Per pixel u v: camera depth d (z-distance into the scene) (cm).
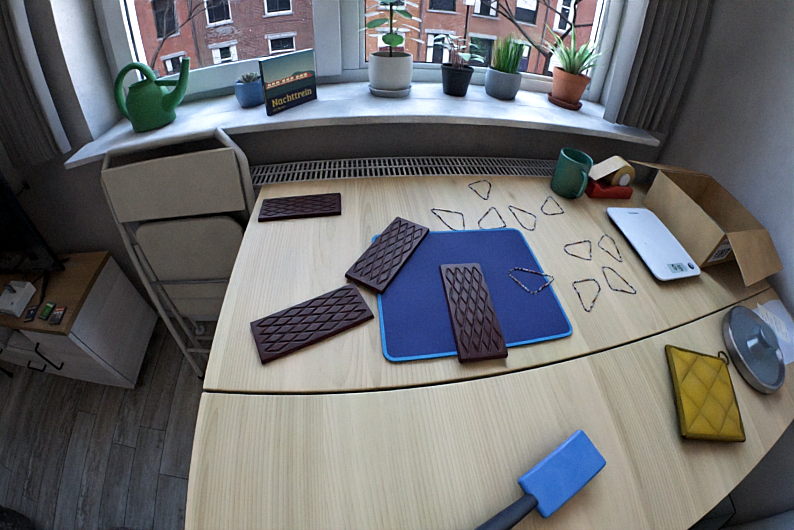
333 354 37.0
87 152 56.2
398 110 62.9
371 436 29.8
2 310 54.2
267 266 47.3
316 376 34.7
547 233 54.7
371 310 42.0
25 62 34.4
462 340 37.4
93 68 55.8
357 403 32.6
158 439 81.9
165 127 61.6
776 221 42.3
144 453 76.8
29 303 61.8
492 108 67.8
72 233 82.1
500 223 56.3
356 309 41.1
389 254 48.2
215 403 31.0
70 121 56.0
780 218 40.8
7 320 55.2
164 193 60.7
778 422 21.1
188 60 53.8
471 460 27.8
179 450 80.8
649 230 54.1
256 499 23.8
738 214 53.1
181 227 66.8
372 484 26.0
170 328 85.0
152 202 61.4
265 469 26.3
